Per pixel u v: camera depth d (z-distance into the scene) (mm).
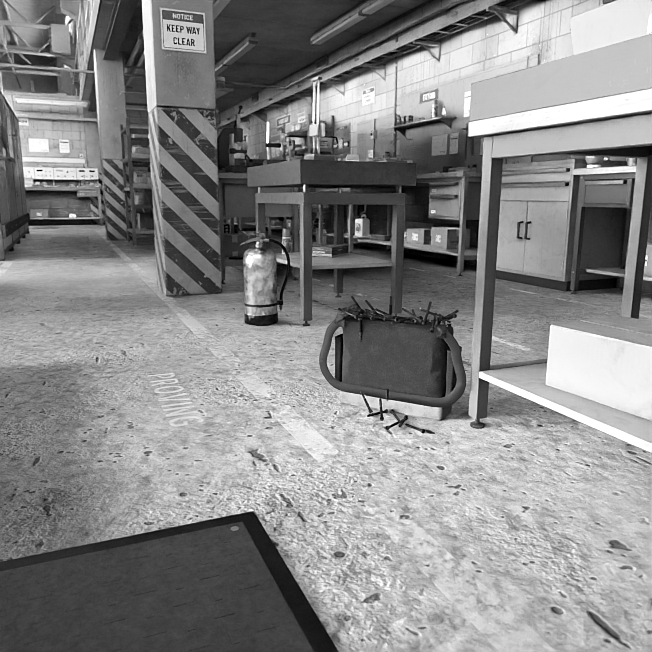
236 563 1131
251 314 3236
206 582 1076
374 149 8108
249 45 8193
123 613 994
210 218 4201
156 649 915
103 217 15042
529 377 1710
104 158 9335
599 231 4505
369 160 3447
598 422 1375
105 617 985
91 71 9654
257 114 12128
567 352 1567
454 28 6149
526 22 5376
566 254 4425
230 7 7001
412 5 6896
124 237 9664
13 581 1074
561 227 4449
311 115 10071
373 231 8359
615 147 1285
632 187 3864
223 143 5209
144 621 976
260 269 3175
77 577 1088
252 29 7911
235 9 7074
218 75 10910
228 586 1065
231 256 5153
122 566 1121
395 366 1908
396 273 3399
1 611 998
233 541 1204
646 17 1515
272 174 3409
